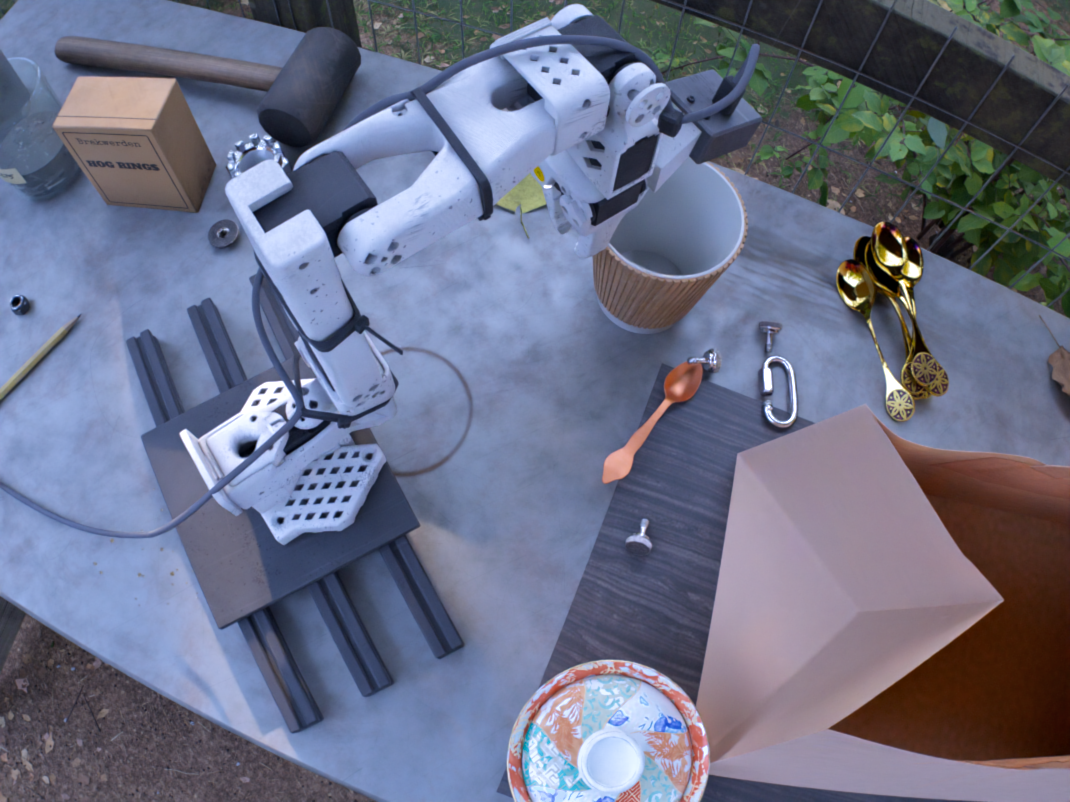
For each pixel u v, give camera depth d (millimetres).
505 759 481
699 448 560
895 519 358
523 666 503
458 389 569
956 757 486
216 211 612
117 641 488
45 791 1161
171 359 564
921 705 499
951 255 1638
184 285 586
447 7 1834
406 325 584
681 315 564
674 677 502
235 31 685
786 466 468
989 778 396
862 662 377
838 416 352
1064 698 502
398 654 501
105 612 495
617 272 506
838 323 606
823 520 451
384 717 486
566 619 512
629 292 520
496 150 320
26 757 1176
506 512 539
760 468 523
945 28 530
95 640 487
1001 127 579
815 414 578
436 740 483
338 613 492
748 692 470
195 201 601
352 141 321
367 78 668
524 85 347
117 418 545
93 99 517
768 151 1292
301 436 459
